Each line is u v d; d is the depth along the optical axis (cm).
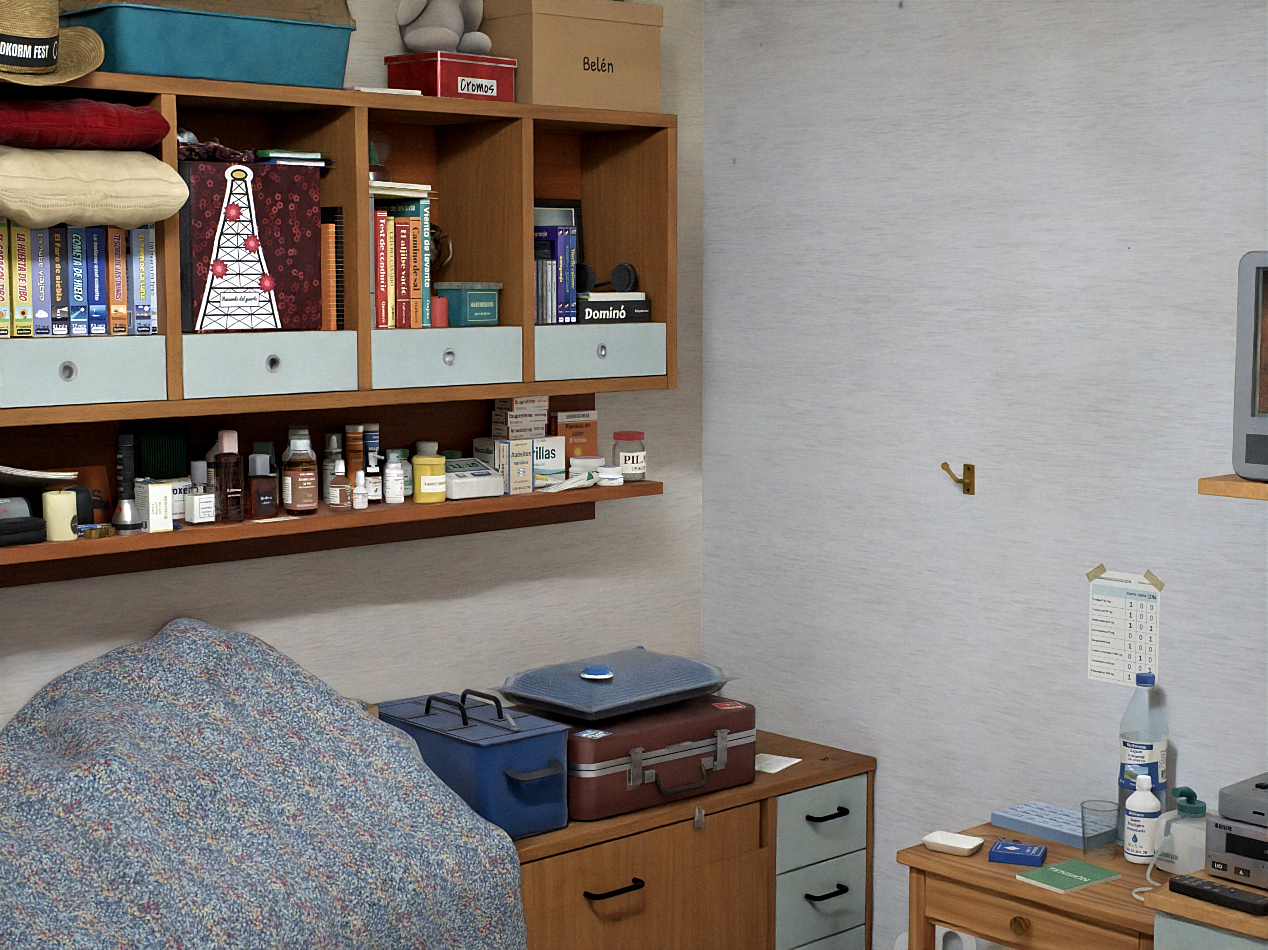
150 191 300.4
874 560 404.0
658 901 366.3
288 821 317.5
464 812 336.6
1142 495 355.7
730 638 436.7
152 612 348.3
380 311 349.5
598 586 420.9
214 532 329.3
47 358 302.5
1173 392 349.5
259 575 362.8
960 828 392.2
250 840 311.7
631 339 385.6
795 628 421.8
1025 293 371.6
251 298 329.8
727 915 379.5
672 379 393.8
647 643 432.2
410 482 374.7
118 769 304.6
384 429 377.1
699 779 374.7
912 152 389.2
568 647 416.4
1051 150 365.0
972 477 383.4
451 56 352.7
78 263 308.2
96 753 306.8
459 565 394.6
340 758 331.3
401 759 336.4
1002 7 370.9
